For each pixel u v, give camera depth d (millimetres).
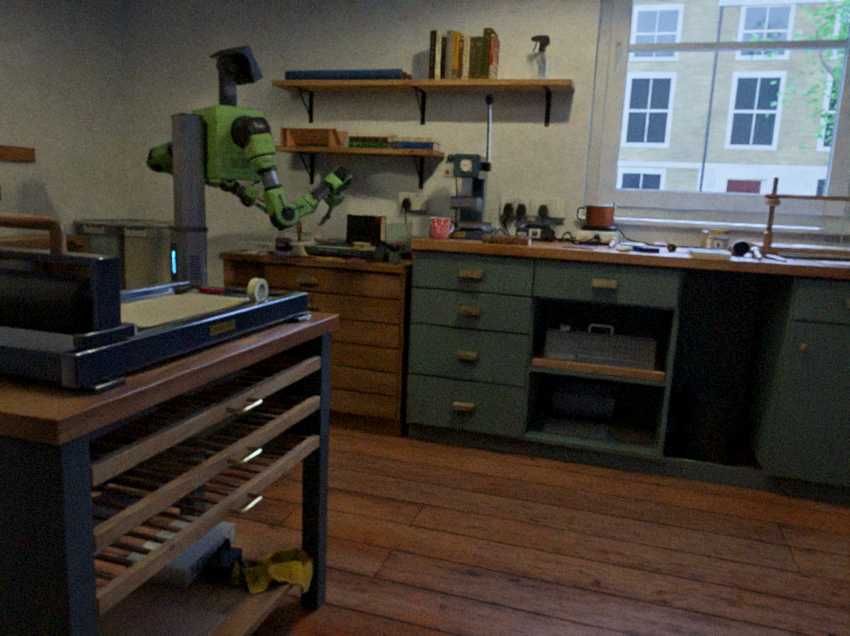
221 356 1164
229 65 2540
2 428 849
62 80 3377
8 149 3102
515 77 3144
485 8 3134
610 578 1917
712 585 1905
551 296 2625
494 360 2736
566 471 2668
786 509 2418
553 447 2781
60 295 928
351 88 3279
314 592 1697
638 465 2689
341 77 3202
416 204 3350
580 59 3047
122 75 3765
